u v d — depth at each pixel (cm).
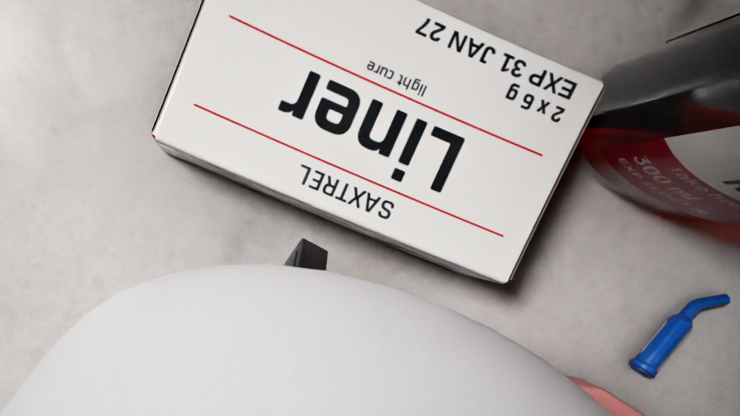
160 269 21.8
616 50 22.6
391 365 5.4
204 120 17.9
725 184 18.2
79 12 20.8
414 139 18.6
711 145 17.2
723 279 23.8
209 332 5.5
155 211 21.6
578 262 23.3
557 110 18.9
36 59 20.8
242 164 18.2
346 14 18.1
